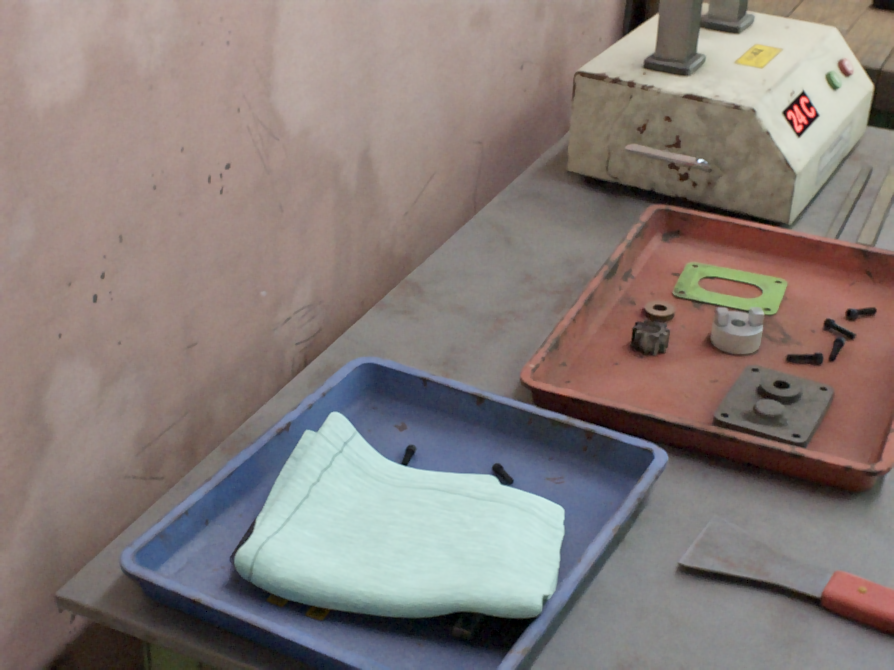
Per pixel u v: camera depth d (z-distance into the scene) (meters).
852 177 1.502
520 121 1.532
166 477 1.052
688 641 0.885
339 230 1.209
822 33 1.524
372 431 1.064
